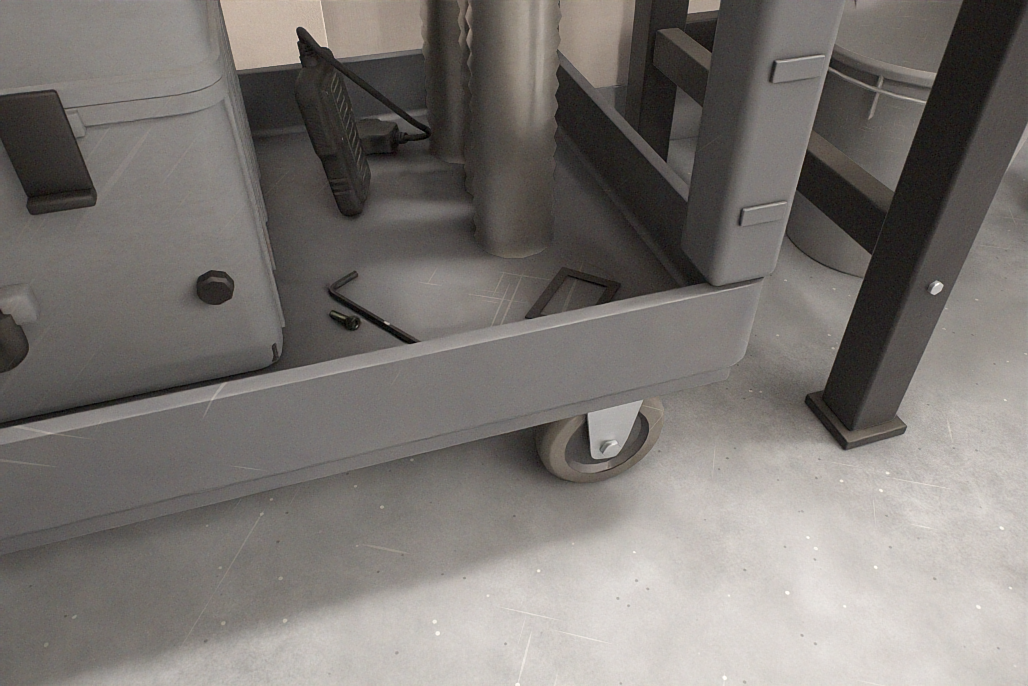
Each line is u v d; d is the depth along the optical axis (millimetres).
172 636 604
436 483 716
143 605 623
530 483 716
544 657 593
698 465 733
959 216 599
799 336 871
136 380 517
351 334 580
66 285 461
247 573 645
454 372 486
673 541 670
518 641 602
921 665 590
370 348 569
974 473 727
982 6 521
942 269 634
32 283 454
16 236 434
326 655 593
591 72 1105
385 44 991
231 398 444
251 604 624
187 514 689
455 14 683
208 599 628
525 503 699
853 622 615
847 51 800
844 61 805
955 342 865
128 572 645
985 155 566
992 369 833
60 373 496
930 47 979
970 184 580
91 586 636
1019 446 752
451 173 758
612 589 636
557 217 700
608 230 685
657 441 755
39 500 446
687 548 665
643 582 641
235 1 841
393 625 612
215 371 533
